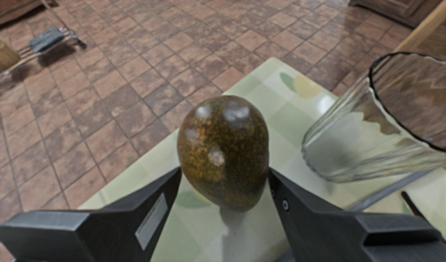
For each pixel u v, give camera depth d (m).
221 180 0.088
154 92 1.194
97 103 1.174
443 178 0.145
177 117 1.089
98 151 0.999
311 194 0.082
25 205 0.863
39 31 1.673
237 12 1.638
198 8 1.703
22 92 1.263
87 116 1.124
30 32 1.676
